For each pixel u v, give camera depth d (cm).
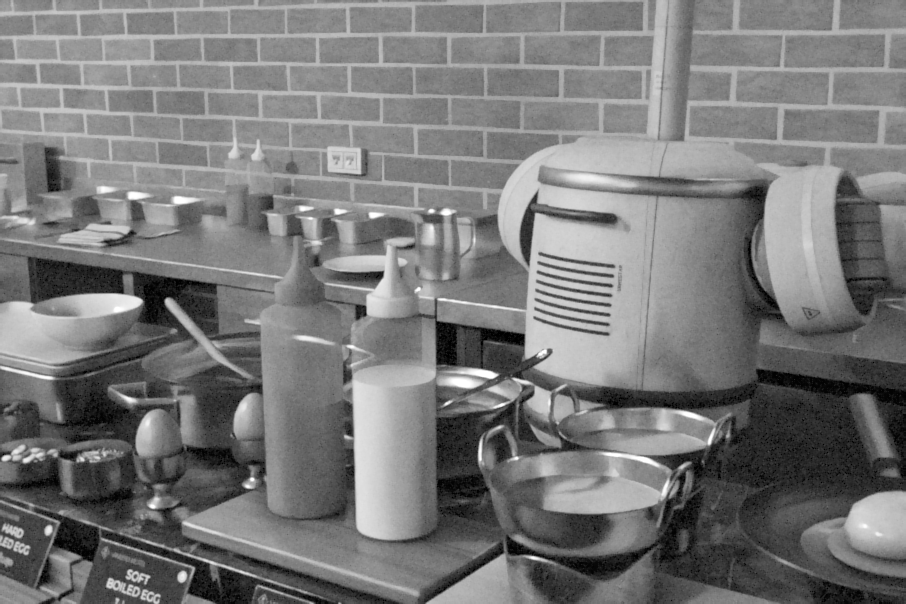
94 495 121.1
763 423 228.6
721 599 97.0
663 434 115.7
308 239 337.5
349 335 147.7
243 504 115.8
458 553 104.5
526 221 185.8
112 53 398.0
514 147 319.2
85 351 149.4
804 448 225.0
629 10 294.5
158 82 388.6
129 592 104.5
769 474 229.8
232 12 365.5
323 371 109.6
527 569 92.3
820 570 77.7
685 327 157.9
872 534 79.7
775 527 84.5
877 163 268.3
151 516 117.8
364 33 340.1
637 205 156.3
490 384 133.4
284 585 103.1
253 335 153.9
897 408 214.1
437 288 271.8
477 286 273.6
